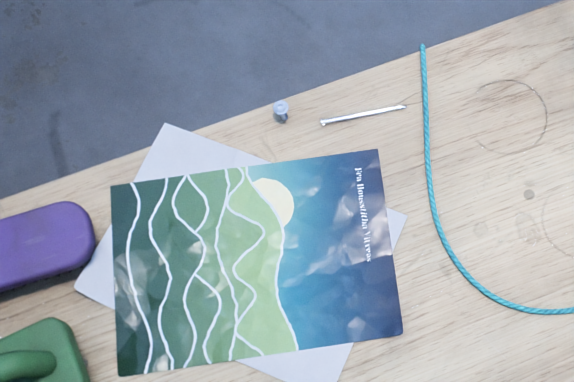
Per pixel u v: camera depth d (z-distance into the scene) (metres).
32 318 0.684
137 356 0.673
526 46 0.755
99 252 0.693
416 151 0.725
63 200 0.714
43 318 0.683
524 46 0.755
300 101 0.740
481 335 0.677
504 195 0.713
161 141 0.729
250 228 0.704
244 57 1.755
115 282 0.690
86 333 0.680
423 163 0.722
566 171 0.719
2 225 0.670
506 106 0.738
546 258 0.696
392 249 0.698
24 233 0.668
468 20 1.778
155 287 0.688
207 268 0.693
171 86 1.736
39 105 1.725
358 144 0.728
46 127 1.710
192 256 0.696
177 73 1.745
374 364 0.671
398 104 0.739
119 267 0.694
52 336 0.633
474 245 0.700
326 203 0.710
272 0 1.796
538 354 0.672
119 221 0.706
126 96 1.730
